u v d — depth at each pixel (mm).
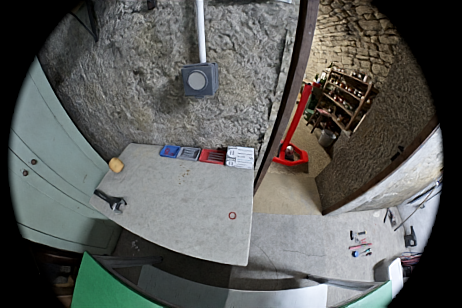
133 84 310
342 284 285
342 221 892
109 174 407
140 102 360
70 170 389
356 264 530
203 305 411
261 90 286
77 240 355
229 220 315
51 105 196
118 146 623
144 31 165
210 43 204
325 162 1485
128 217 298
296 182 1278
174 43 203
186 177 412
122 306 125
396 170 288
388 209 768
